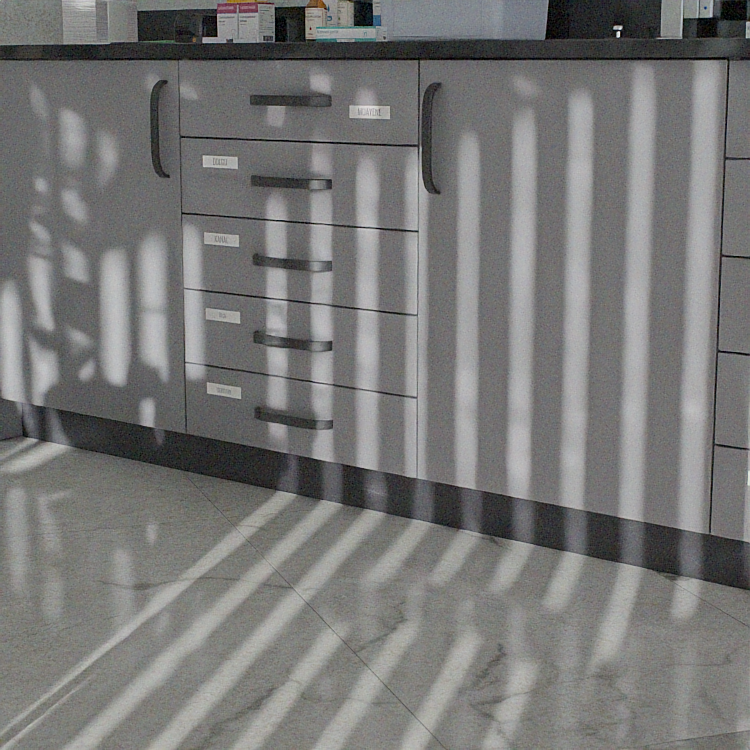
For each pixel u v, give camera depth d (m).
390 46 2.880
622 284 2.684
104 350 3.487
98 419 3.621
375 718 2.165
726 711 2.189
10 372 3.692
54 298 3.562
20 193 3.581
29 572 2.784
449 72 2.835
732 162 2.533
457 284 2.890
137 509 3.177
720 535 2.640
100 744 2.082
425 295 2.937
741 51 2.476
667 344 2.649
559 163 2.725
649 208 2.633
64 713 2.182
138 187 3.351
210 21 3.632
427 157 2.850
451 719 2.162
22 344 3.651
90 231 3.459
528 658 2.384
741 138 2.518
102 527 3.054
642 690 2.262
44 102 3.490
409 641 2.453
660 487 2.696
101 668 2.343
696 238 2.590
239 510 3.170
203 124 3.213
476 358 2.888
